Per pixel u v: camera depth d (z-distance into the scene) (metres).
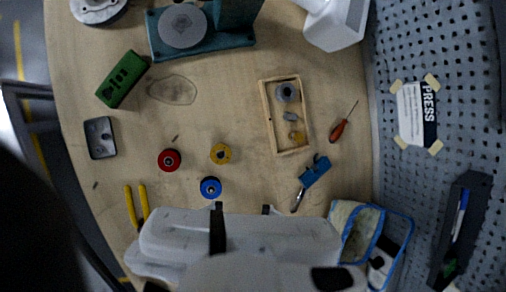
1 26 0.715
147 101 0.381
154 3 0.342
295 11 0.425
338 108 0.503
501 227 0.206
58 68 0.310
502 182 0.205
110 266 1.271
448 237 0.261
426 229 0.385
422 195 0.390
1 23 0.709
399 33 0.342
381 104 0.460
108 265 1.265
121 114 0.371
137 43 0.352
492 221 0.224
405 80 0.392
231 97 0.427
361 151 0.551
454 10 0.213
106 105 0.358
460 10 0.203
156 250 0.145
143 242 0.147
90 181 0.374
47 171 1.032
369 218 0.523
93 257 0.446
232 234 0.155
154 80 0.377
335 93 0.492
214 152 0.417
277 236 0.181
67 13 0.289
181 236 0.162
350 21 0.329
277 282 0.097
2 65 0.786
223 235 0.151
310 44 0.450
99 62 0.337
